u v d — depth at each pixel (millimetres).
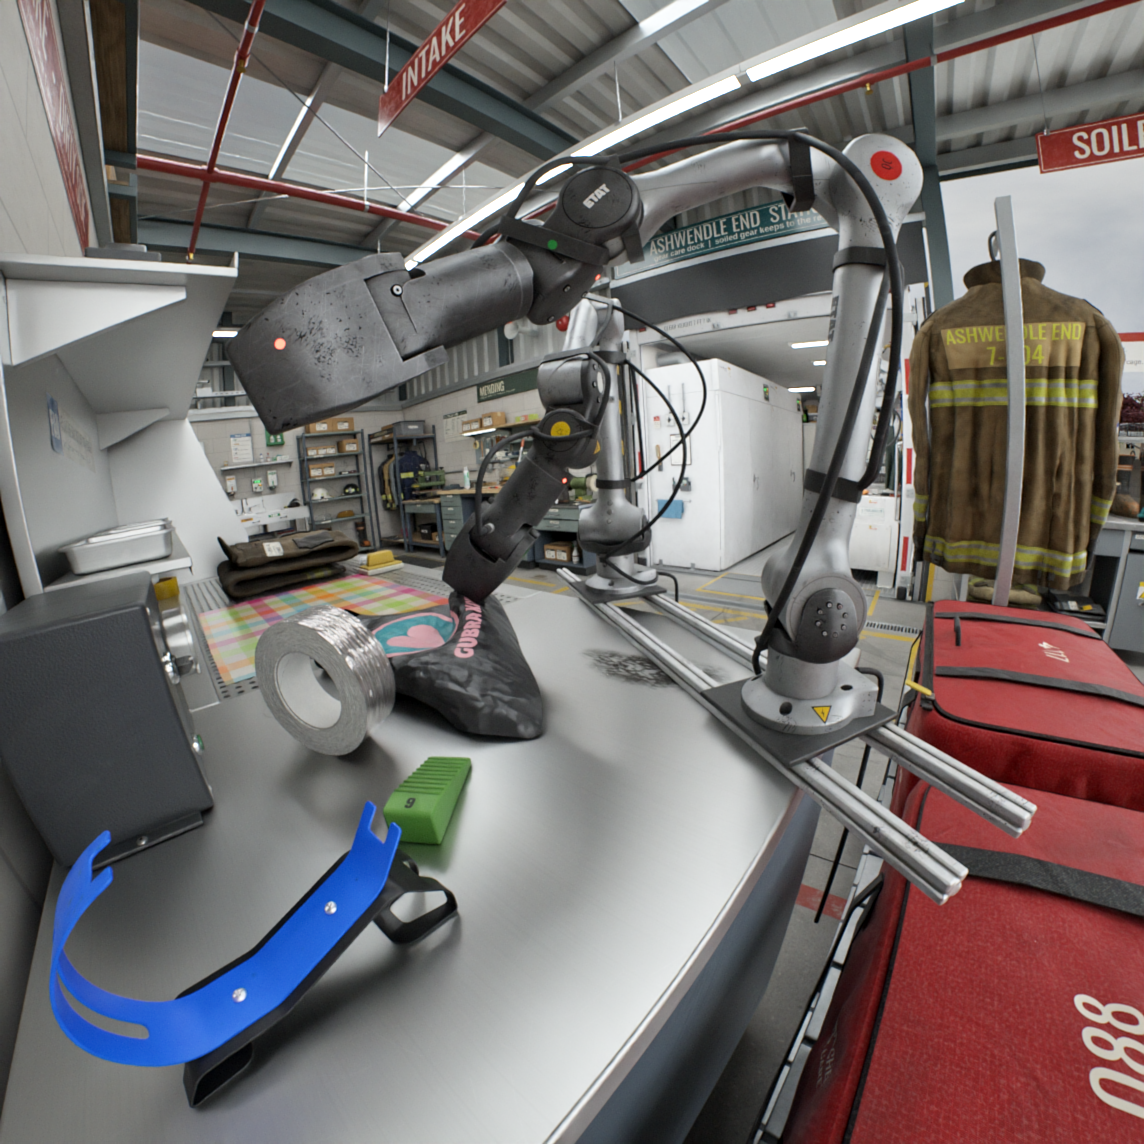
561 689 507
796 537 352
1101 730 431
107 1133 86
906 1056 183
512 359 5697
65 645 210
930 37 1299
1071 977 188
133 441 1028
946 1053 176
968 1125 137
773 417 5312
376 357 244
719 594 3786
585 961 193
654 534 4890
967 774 258
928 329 1032
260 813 294
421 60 1228
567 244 301
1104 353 746
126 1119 92
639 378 4466
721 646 572
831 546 327
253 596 990
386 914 218
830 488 247
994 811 228
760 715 360
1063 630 732
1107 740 410
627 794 329
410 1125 112
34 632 195
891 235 196
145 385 724
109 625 233
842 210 272
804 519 343
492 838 288
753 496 4913
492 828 298
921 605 3066
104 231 1098
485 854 273
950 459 1091
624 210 286
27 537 300
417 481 6542
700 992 256
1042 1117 126
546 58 1990
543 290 316
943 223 2359
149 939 171
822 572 309
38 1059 101
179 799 268
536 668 564
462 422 5987
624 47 1804
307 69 1758
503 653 498
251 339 201
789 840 393
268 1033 139
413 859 265
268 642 363
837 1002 311
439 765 349
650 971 184
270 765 357
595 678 529
